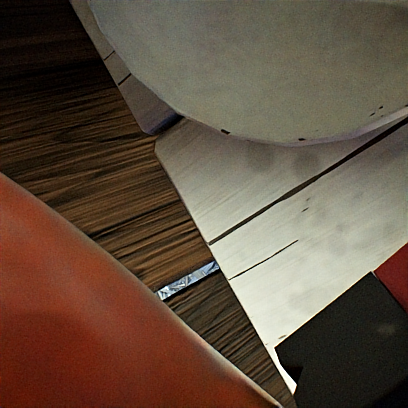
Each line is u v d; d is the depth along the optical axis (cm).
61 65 45.9
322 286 29.3
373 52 23.8
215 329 44.6
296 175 28.8
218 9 26.4
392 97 21.2
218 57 25.4
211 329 44.4
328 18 25.5
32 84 43.4
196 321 43.8
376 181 27.0
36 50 39.8
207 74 24.9
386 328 5.0
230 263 31.4
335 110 22.5
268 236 30.1
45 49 40.4
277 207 29.6
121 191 44.5
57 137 42.9
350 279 28.5
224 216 31.1
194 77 24.8
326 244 28.8
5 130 40.4
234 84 24.7
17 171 39.7
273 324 31.0
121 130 46.9
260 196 29.9
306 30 25.6
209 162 30.9
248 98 24.2
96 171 43.8
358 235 27.9
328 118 22.3
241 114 23.6
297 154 28.6
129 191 44.9
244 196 30.3
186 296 44.2
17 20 35.3
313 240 29.0
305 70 24.8
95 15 24.4
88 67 47.5
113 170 44.8
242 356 45.1
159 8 25.8
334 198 28.1
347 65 24.2
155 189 46.6
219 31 26.1
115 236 42.5
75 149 43.4
